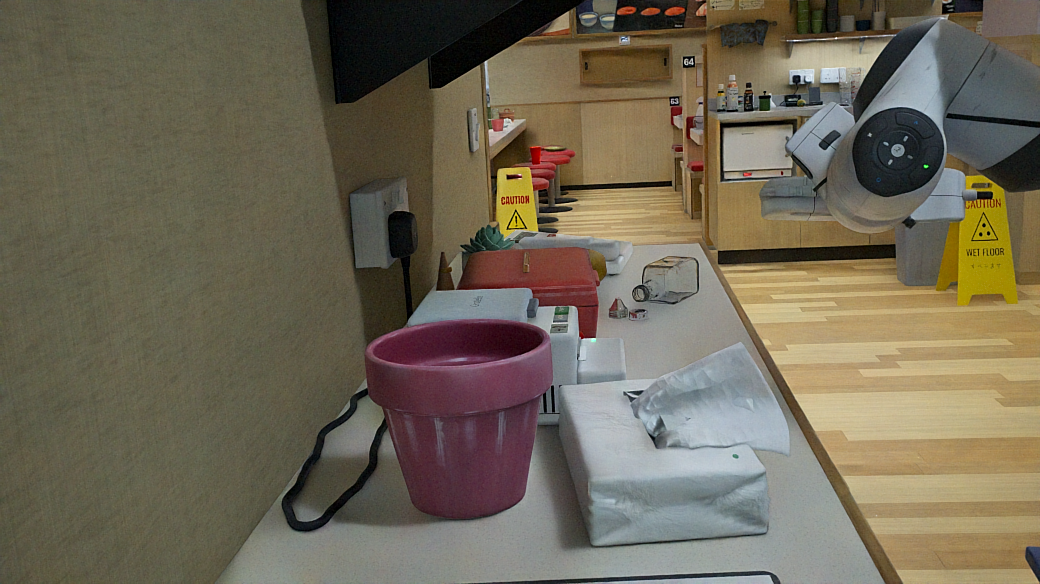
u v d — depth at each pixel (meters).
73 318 0.526
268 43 0.851
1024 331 4.397
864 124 0.825
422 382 0.715
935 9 6.158
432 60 1.640
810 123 0.981
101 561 0.546
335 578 0.684
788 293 5.319
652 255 1.749
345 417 0.990
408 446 0.751
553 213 8.621
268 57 0.850
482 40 1.627
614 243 1.597
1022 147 0.830
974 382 3.774
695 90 8.039
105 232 0.562
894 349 4.238
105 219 0.563
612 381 0.905
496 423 0.734
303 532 0.756
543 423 0.940
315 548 0.729
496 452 0.744
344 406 1.054
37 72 0.500
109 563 0.555
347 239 1.090
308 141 0.957
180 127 0.667
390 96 1.338
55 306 0.509
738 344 0.794
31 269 0.489
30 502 0.481
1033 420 3.367
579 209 8.773
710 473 0.702
